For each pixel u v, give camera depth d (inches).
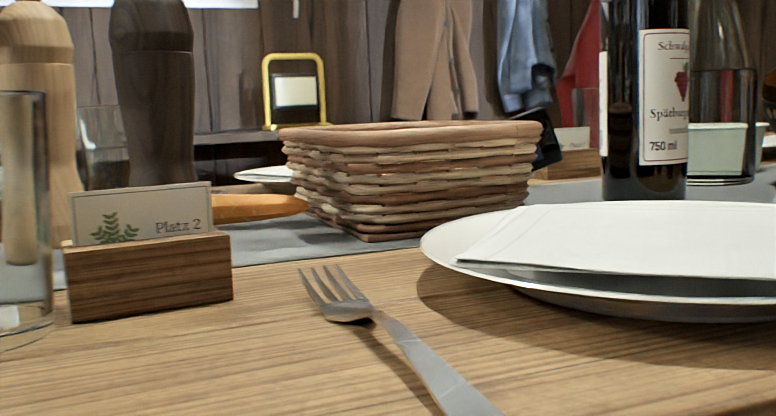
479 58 107.61
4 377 11.18
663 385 9.78
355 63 100.82
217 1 94.34
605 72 25.64
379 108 102.82
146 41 18.89
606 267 12.42
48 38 21.23
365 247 20.07
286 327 13.14
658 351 11.09
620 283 14.14
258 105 96.63
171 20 19.15
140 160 19.57
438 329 12.64
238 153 96.38
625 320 12.70
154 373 11.08
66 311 14.90
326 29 98.80
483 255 13.49
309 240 21.52
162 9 19.02
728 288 13.44
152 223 15.03
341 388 10.16
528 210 19.21
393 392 9.94
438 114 97.64
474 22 106.66
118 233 14.77
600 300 12.32
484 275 12.55
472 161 21.10
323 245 20.63
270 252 19.94
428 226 20.98
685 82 25.04
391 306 14.23
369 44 101.23
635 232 15.58
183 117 19.71
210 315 14.15
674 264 12.48
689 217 17.18
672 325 12.31
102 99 89.54
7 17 20.96
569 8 112.29
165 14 19.05
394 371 10.73
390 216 20.63
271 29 96.12
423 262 18.10
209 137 85.09
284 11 96.47
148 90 19.09
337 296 15.17
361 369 10.87
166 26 19.03
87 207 14.44
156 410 9.68
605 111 25.83
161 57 19.06
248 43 95.26
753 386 9.62
